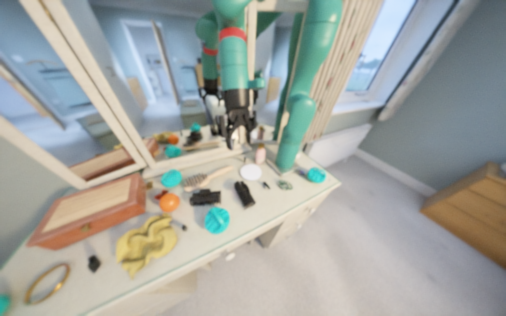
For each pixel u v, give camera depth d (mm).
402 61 1159
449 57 1019
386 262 854
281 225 552
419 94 1233
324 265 841
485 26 844
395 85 1247
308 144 1047
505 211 765
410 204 1253
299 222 744
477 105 956
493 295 706
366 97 1423
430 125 1215
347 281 772
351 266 836
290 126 436
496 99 877
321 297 713
